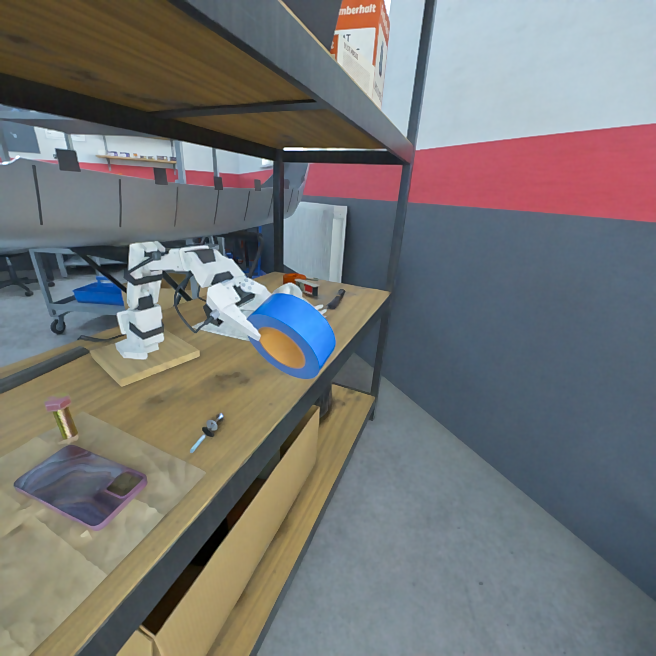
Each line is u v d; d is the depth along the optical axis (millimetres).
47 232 696
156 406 524
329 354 436
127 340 671
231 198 1179
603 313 892
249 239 1483
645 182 770
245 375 630
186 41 373
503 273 1151
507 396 1205
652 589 860
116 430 465
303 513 917
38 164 620
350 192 1978
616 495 918
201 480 396
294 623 783
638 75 748
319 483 1018
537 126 975
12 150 3230
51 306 2121
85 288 2335
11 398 515
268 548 818
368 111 585
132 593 282
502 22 1016
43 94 559
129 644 472
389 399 1718
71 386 558
